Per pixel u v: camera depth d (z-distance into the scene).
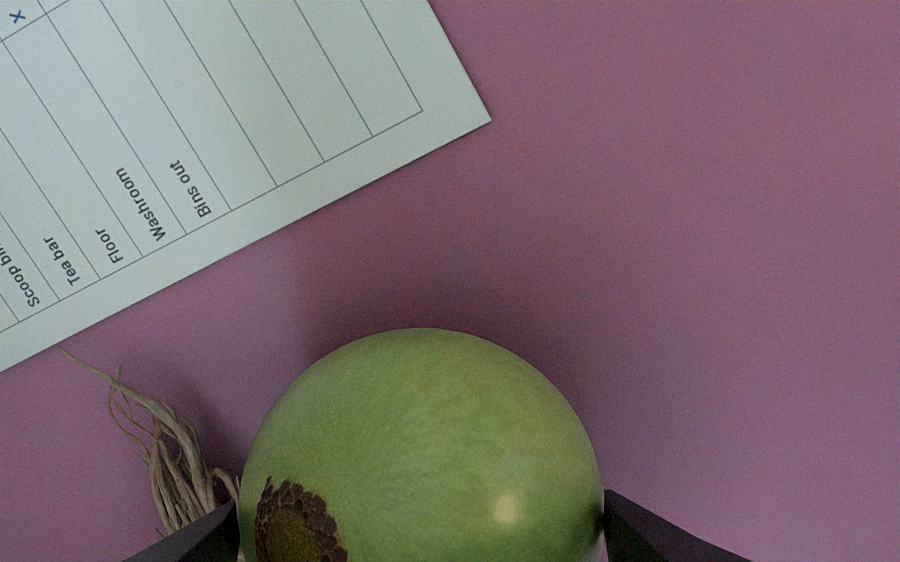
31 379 0.328
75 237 0.309
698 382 0.304
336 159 0.293
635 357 0.304
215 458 0.330
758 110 0.278
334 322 0.311
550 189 0.291
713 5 0.271
